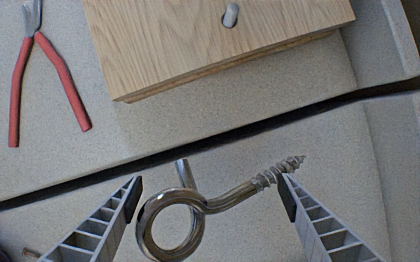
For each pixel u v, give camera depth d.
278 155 0.271
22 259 0.276
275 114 0.271
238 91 0.269
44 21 0.268
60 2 0.268
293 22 0.212
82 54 0.269
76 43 0.269
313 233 0.106
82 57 0.269
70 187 0.328
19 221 0.275
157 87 0.252
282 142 0.270
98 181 0.297
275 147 0.271
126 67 0.214
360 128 0.270
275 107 0.270
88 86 0.270
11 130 0.262
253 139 0.271
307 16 0.212
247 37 0.212
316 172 0.271
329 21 0.211
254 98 0.269
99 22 0.213
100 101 0.270
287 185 0.147
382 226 0.272
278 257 0.274
